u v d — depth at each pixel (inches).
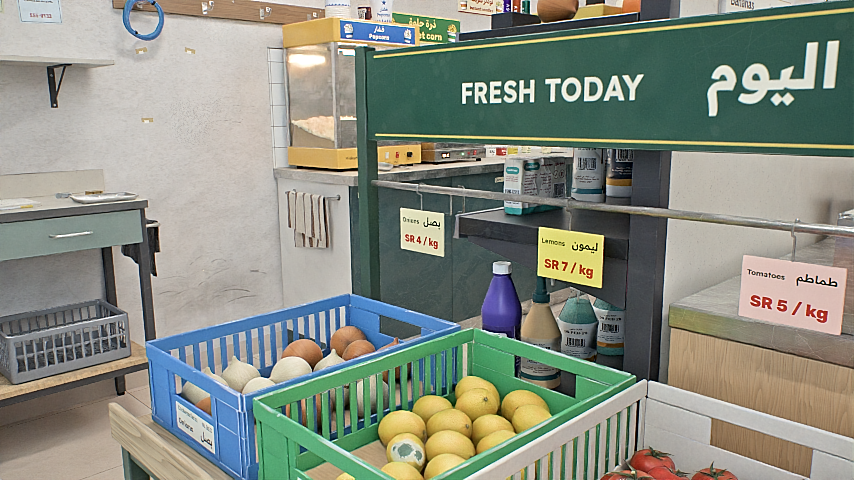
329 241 117.79
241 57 122.59
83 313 109.34
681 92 32.87
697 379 36.58
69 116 104.18
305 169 127.41
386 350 38.93
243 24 122.04
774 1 43.32
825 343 31.66
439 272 132.04
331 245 120.75
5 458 93.09
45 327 102.82
